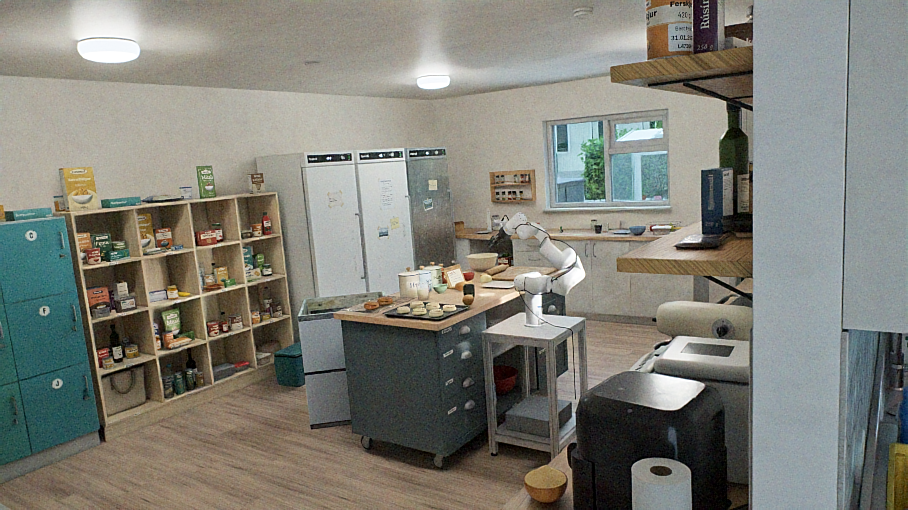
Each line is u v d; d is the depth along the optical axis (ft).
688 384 4.795
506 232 11.780
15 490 12.509
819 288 3.090
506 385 14.143
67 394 13.643
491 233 23.847
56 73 13.916
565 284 11.247
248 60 14.009
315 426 14.398
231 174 18.447
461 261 24.424
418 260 22.101
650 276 20.290
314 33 11.721
